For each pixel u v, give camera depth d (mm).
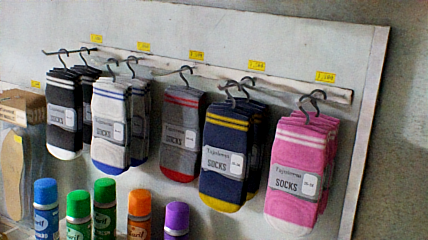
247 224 917
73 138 944
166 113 887
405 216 784
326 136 684
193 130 870
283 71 808
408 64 728
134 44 951
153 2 905
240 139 752
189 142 880
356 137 768
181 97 861
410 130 749
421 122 738
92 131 996
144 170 1017
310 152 698
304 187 720
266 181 874
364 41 731
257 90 840
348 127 775
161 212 1021
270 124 843
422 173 755
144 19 925
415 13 706
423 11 700
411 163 760
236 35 835
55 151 974
